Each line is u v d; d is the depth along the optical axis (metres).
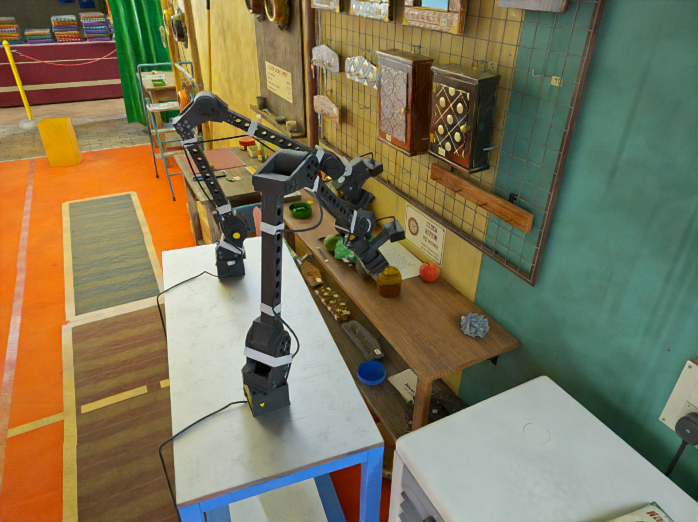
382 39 1.684
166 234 3.713
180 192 4.396
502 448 1.021
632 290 1.049
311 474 1.031
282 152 1.013
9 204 4.143
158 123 4.689
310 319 1.418
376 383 1.795
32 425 2.175
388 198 1.903
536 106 1.163
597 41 0.991
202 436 1.065
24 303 2.949
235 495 0.980
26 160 5.058
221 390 1.180
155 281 3.161
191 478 0.978
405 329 1.445
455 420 1.082
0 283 3.129
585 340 1.195
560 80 1.063
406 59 1.402
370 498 1.149
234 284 1.570
